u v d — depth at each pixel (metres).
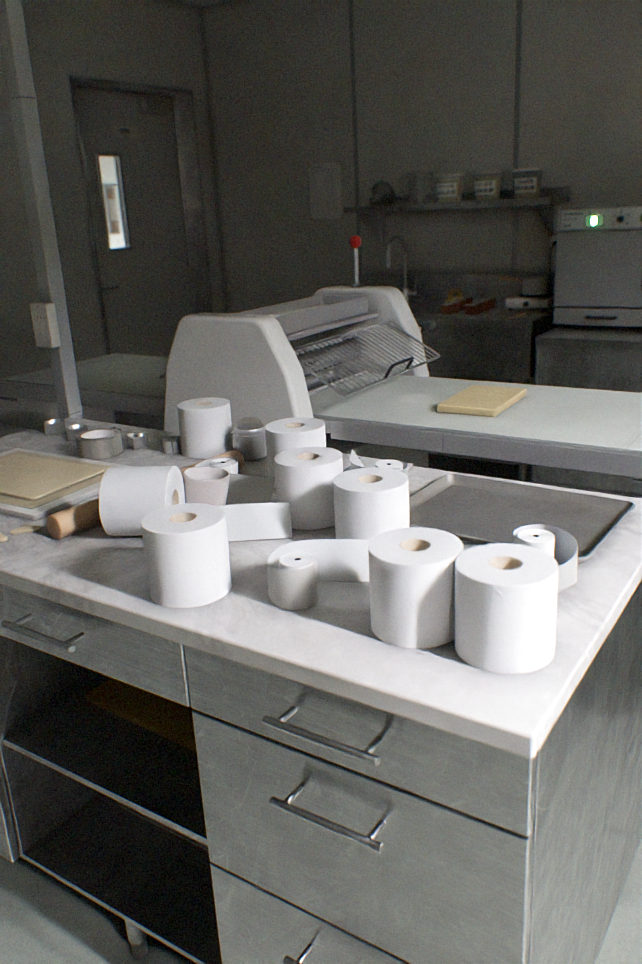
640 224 3.272
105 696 1.677
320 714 1.032
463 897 0.988
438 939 1.034
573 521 1.359
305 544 1.192
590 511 1.398
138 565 1.283
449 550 1.000
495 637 0.926
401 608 0.988
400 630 0.999
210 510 1.177
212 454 1.816
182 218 4.959
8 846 1.643
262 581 1.205
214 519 1.141
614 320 3.437
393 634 1.006
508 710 0.872
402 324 2.415
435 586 0.977
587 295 3.468
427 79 4.086
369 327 2.332
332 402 2.143
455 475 1.572
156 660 1.189
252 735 1.119
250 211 4.910
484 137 4.014
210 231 5.003
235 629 1.071
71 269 4.170
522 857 0.920
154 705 1.637
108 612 1.169
